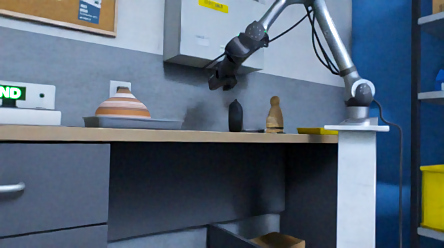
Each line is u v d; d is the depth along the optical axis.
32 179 0.631
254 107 1.636
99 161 0.707
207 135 0.863
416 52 1.393
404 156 1.830
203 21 1.259
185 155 1.346
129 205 1.203
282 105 1.755
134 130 0.744
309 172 1.558
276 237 1.433
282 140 1.030
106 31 1.184
